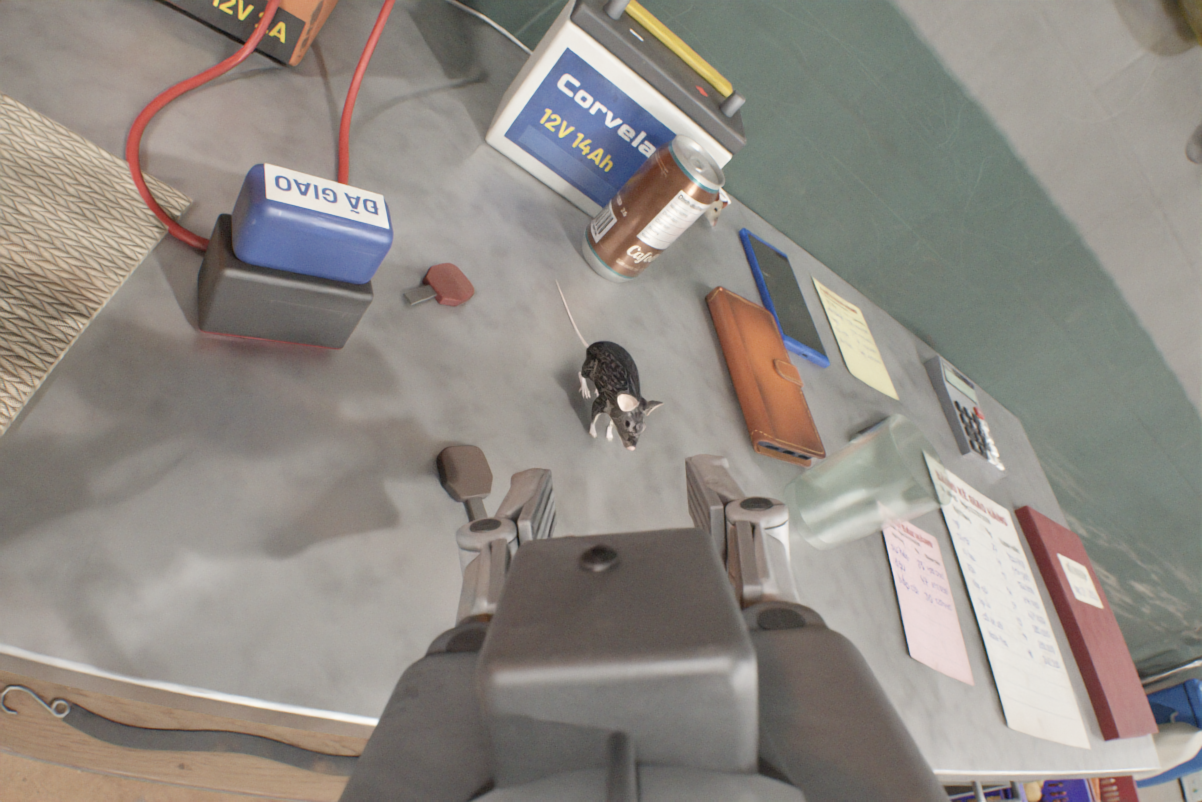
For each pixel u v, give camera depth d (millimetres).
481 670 72
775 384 529
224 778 681
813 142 707
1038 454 1241
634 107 445
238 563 228
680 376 478
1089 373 1041
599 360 381
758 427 485
